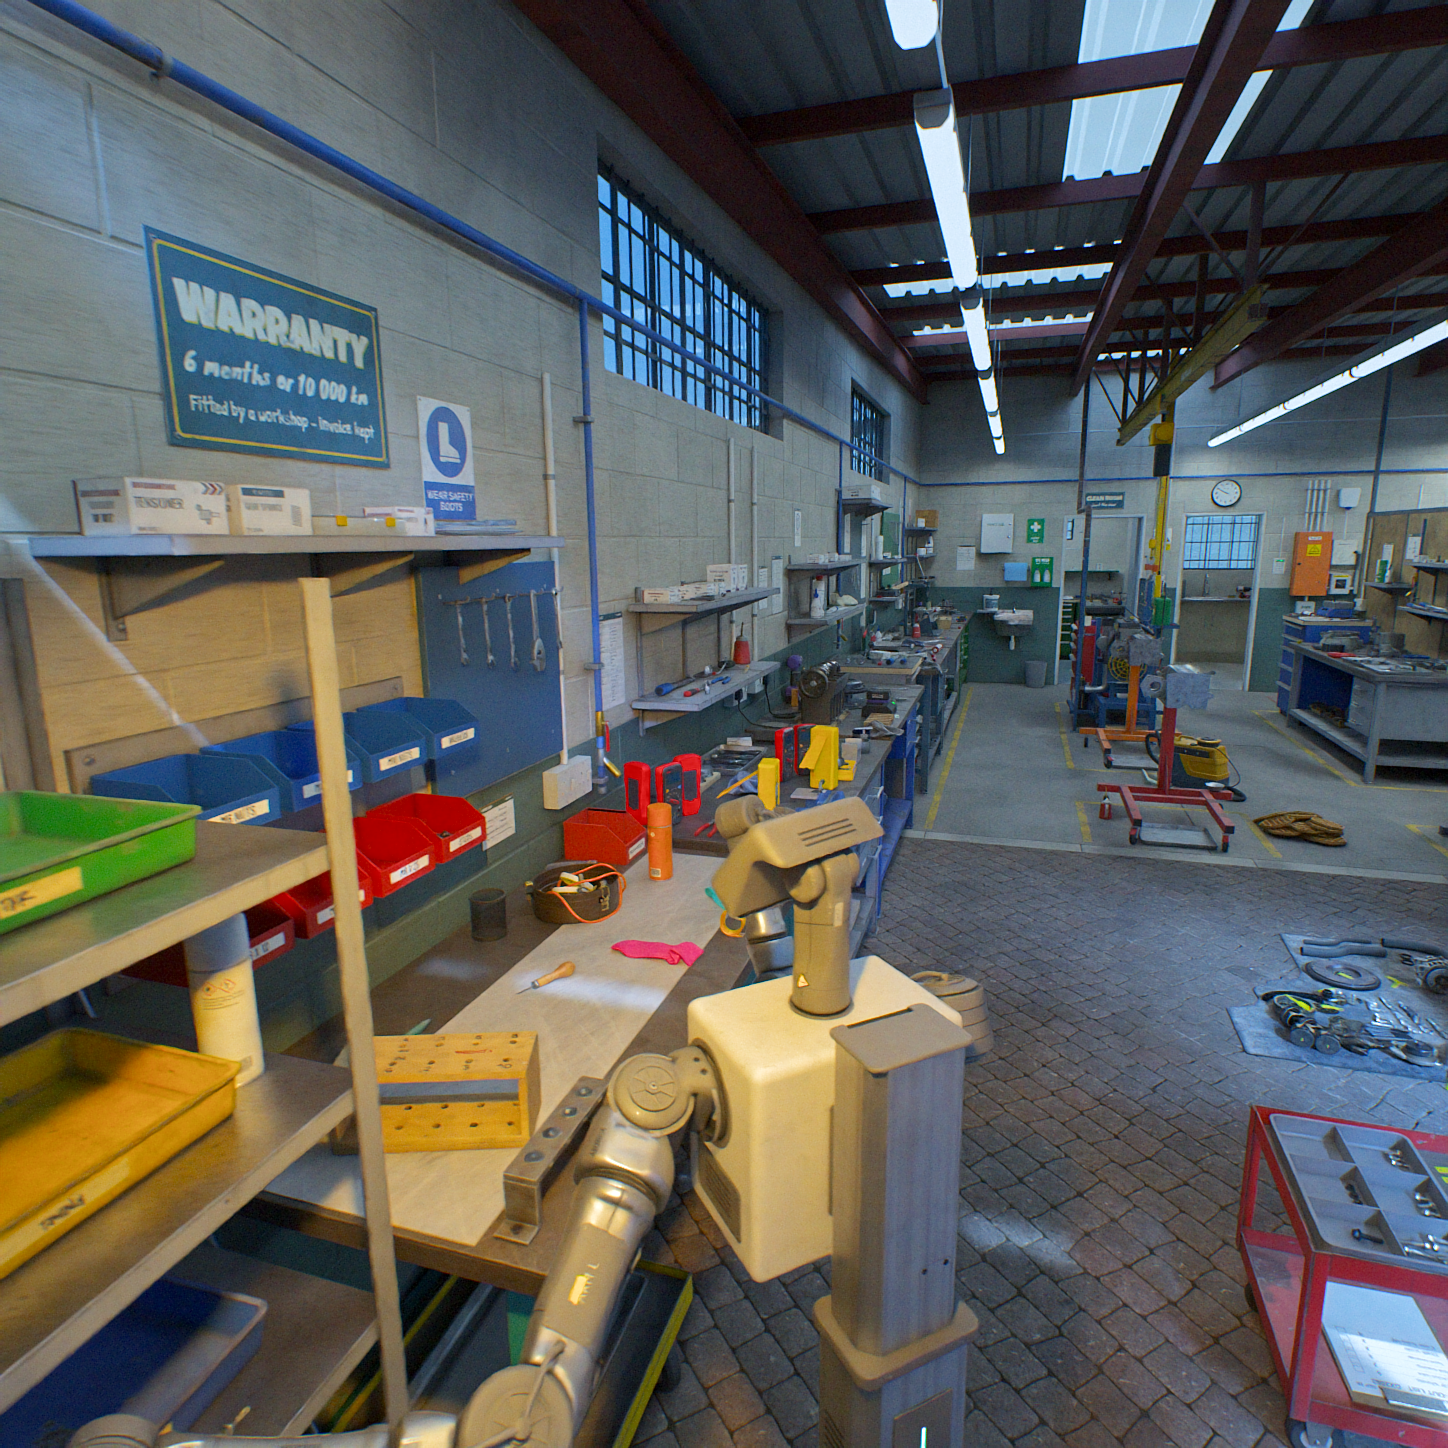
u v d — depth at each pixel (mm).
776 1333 2060
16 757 1146
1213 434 9765
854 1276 964
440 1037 1399
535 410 2325
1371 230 5092
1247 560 12976
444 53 1902
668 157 3079
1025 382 10567
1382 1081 2982
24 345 1134
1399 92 3589
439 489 1951
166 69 1251
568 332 2472
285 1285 1169
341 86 1629
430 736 1666
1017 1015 3421
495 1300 1908
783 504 4812
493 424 2146
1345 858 5037
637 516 2980
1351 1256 1626
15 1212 858
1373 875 4781
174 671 1363
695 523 3518
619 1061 1559
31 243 1136
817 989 1066
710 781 3310
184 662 1376
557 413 2436
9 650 1132
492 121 2079
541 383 2352
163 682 1345
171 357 1325
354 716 1676
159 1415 993
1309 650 7824
